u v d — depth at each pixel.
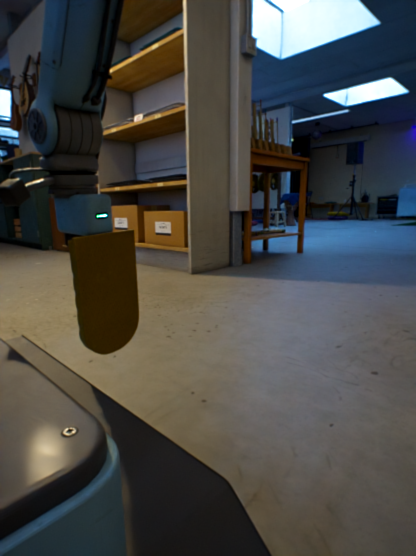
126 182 2.222
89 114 0.437
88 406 0.386
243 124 1.934
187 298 1.377
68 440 0.164
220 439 0.532
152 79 2.238
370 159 9.805
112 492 0.161
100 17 0.361
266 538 0.371
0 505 0.129
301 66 5.483
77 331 1.020
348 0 4.432
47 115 0.404
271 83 6.206
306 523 0.388
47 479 0.141
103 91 0.408
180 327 1.040
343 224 6.803
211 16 1.732
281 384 0.695
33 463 0.150
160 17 2.104
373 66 5.538
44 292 1.520
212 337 0.955
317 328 1.012
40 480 0.140
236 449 0.509
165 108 1.857
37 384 0.218
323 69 5.617
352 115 8.499
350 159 8.314
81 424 0.176
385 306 1.221
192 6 1.640
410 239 3.588
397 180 9.413
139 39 2.360
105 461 0.167
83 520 0.148
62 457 0.153
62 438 0.166
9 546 0.127
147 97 2.396
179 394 0.663
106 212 0.448
